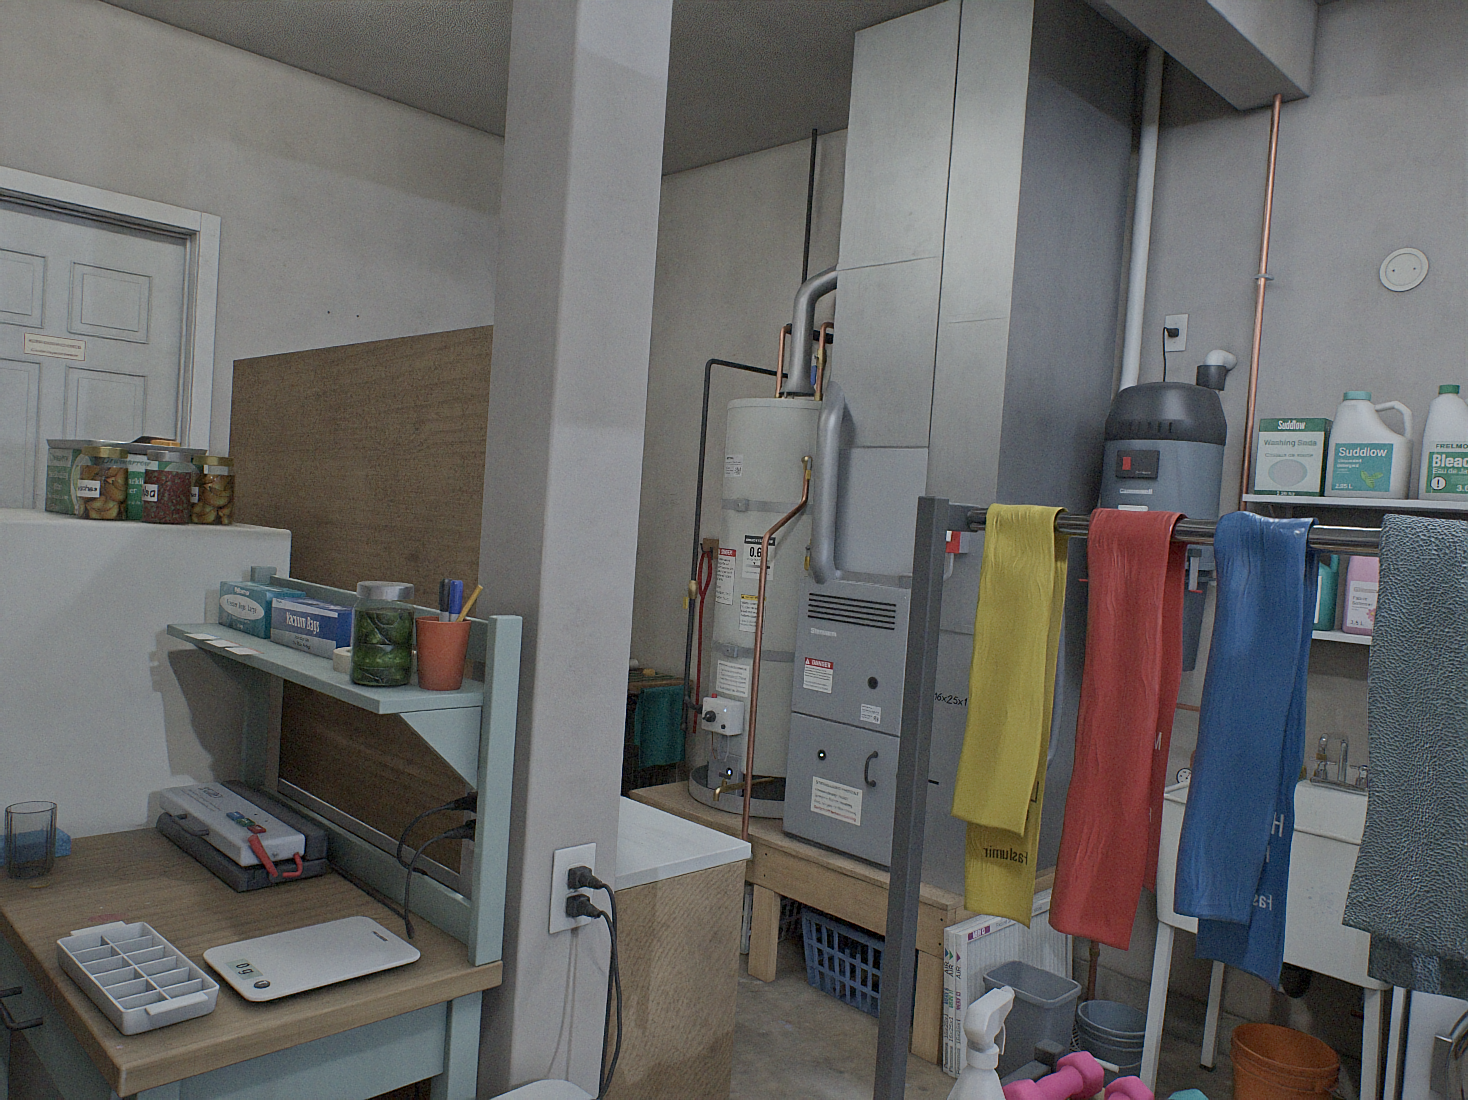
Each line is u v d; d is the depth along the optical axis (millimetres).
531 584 1452
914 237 3351
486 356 1736
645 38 1488
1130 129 3490
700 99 4209
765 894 3554
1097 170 3361
